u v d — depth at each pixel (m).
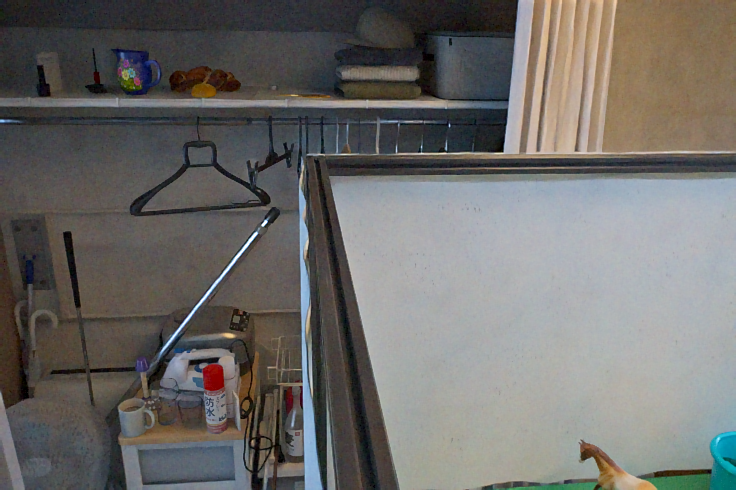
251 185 1.858
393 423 1.278
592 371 1.289
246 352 2.076
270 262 2.393
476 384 1.261
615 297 1.236
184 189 2.264
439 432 1.299
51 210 2.210
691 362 1.318
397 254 1.148
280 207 2.294
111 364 2.400
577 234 1.181
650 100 2.328
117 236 2.276
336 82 2.190
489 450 1.329
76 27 2.018
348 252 1.133
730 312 1.286
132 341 2.446
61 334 2.406
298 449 2.115
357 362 0.418
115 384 2.279
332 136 2.253
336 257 0.605
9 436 1.722
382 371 1.229
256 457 2.510
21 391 2.362
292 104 1.792
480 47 1.811
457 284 1.188
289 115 2.212
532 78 1.541
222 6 2.040
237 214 2.315
